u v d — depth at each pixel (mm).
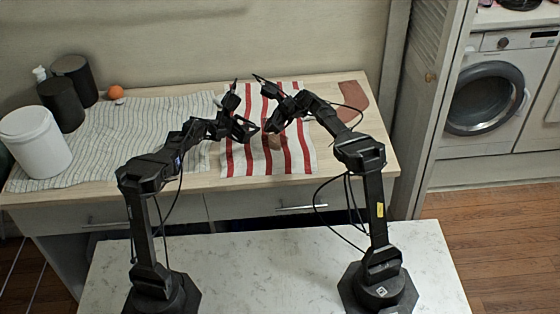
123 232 2176
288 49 1733
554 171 2529
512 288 2041
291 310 1218
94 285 1296
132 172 998
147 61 1722
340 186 1476
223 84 1789
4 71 1705
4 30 1593
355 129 1567
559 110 2362
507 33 2053
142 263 1109
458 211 2359
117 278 1309
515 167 2563
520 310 1966
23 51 1654
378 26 1695
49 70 1716
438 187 2477
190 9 1592
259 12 1620
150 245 1076
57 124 1574
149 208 1479
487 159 2616
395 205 2163
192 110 1678
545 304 1981
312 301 1234
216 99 1692
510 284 2055
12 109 1826
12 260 2257
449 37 1409
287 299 1241
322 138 1542
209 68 1764
